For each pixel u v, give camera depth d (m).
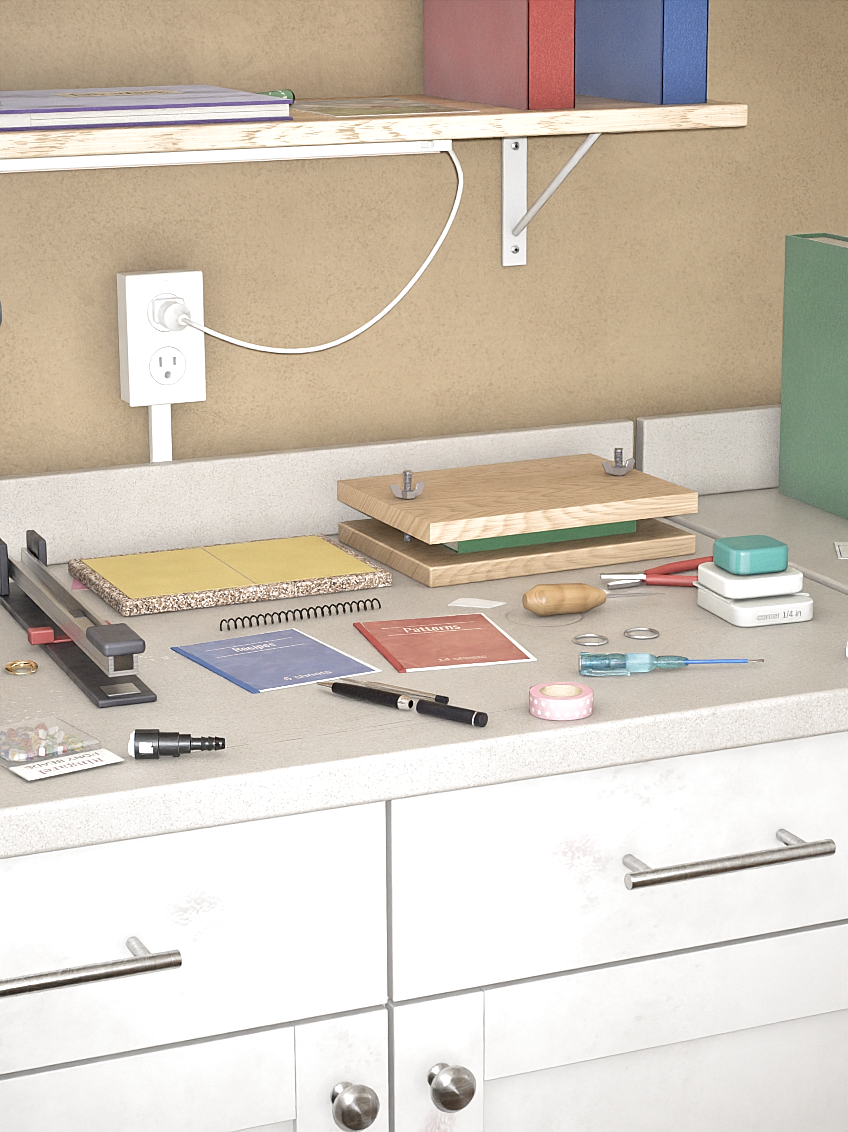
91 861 1.693
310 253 2.320
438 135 2.074
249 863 1.740
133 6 2.205
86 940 1.705
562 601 2.067
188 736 1.729
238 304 2.303
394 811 1.776
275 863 1.748
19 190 2.201
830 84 2.497
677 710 1.828
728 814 1.889
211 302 2.293
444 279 2.379
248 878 1.743
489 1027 1.847
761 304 2.521
